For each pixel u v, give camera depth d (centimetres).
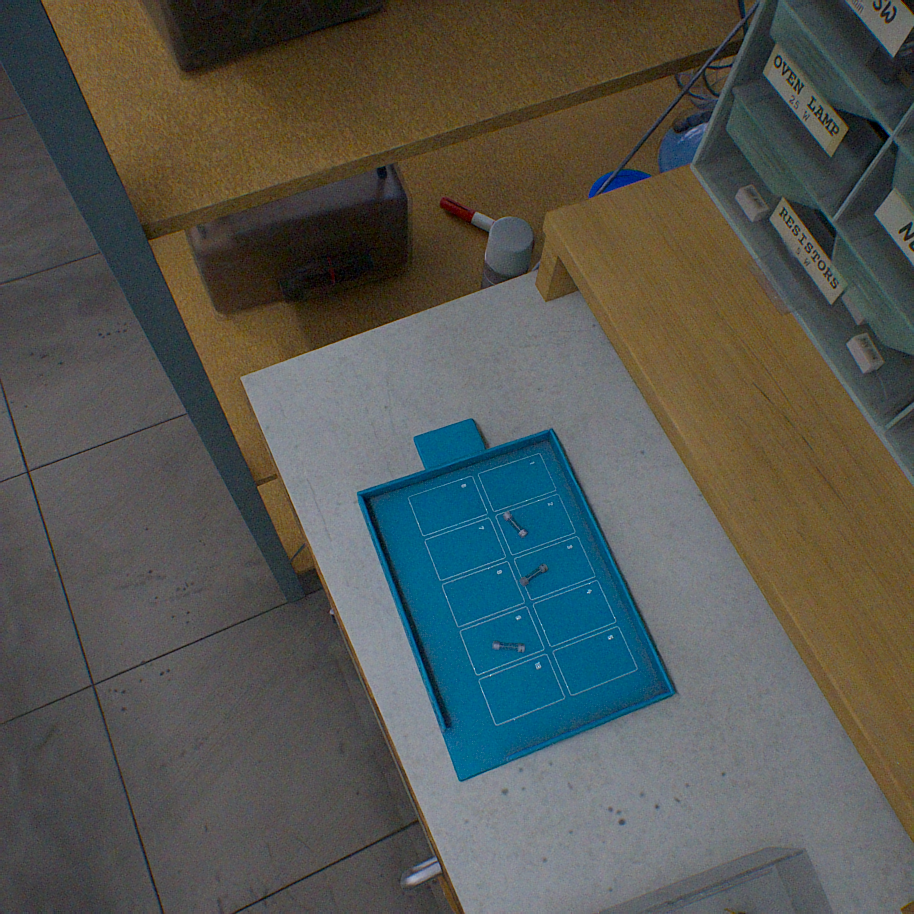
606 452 59.5
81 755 131.7
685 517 58.0
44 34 41.5
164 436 153.0
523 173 117.2
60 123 46.1
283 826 129.5
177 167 58.1
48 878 124.9
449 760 51.0
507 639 53.6
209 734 133.9
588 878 49.0
